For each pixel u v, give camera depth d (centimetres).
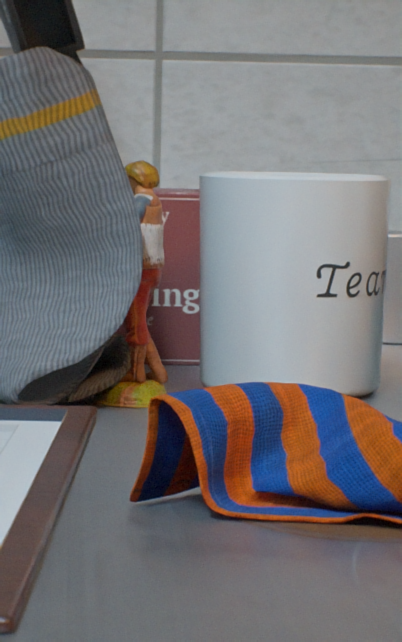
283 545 50.5
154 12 99.1
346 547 50.5
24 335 74.3
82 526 52.4
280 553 49.6
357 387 78.3
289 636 41.4
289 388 56.9
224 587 45.7
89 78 72.4
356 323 77.9
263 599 44.6
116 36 99.1
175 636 41.2
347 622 42.7
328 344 77.3
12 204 73.7
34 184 72.9
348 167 100.7
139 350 75.5
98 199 72.7
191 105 99.7
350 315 77.6
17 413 69.6
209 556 49.0
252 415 55.3
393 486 53.0
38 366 72.8
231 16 99.4
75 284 74.1
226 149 100.1
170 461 55.7
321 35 99.8
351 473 53.7
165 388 81.1
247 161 100.3
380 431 53.8
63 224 73.5
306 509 54.5
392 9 100.0
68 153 72.3
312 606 44.1
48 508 52.8
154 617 42.8
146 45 99.3
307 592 45.4
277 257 76.7
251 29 99.6
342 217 76.8
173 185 100.1
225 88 99.8
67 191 72.8
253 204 76.8
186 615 43.0
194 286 88.8
